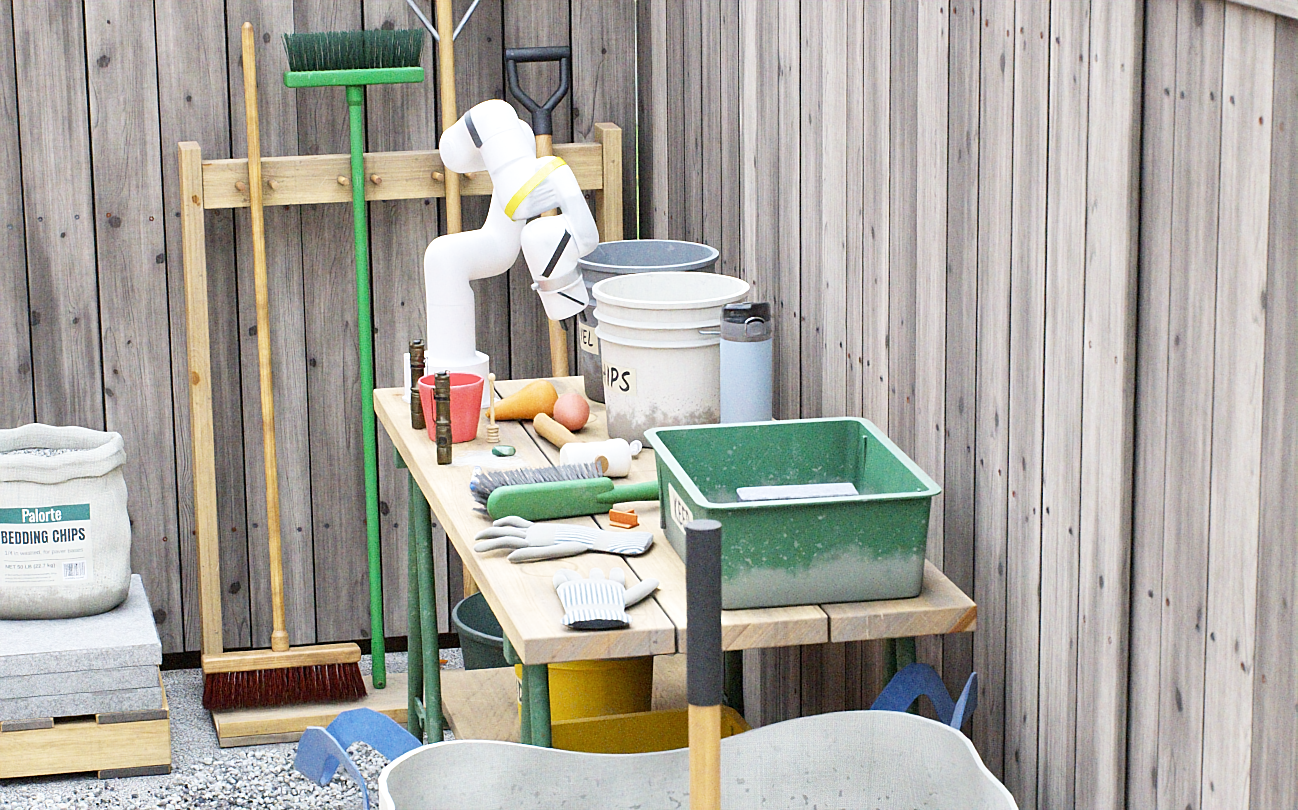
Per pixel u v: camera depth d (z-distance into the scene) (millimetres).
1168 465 3794
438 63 6477
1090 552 4024
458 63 6486
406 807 4238
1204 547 3698
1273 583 3507
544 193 5227
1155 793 3907
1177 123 3700
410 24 6448
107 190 6394
